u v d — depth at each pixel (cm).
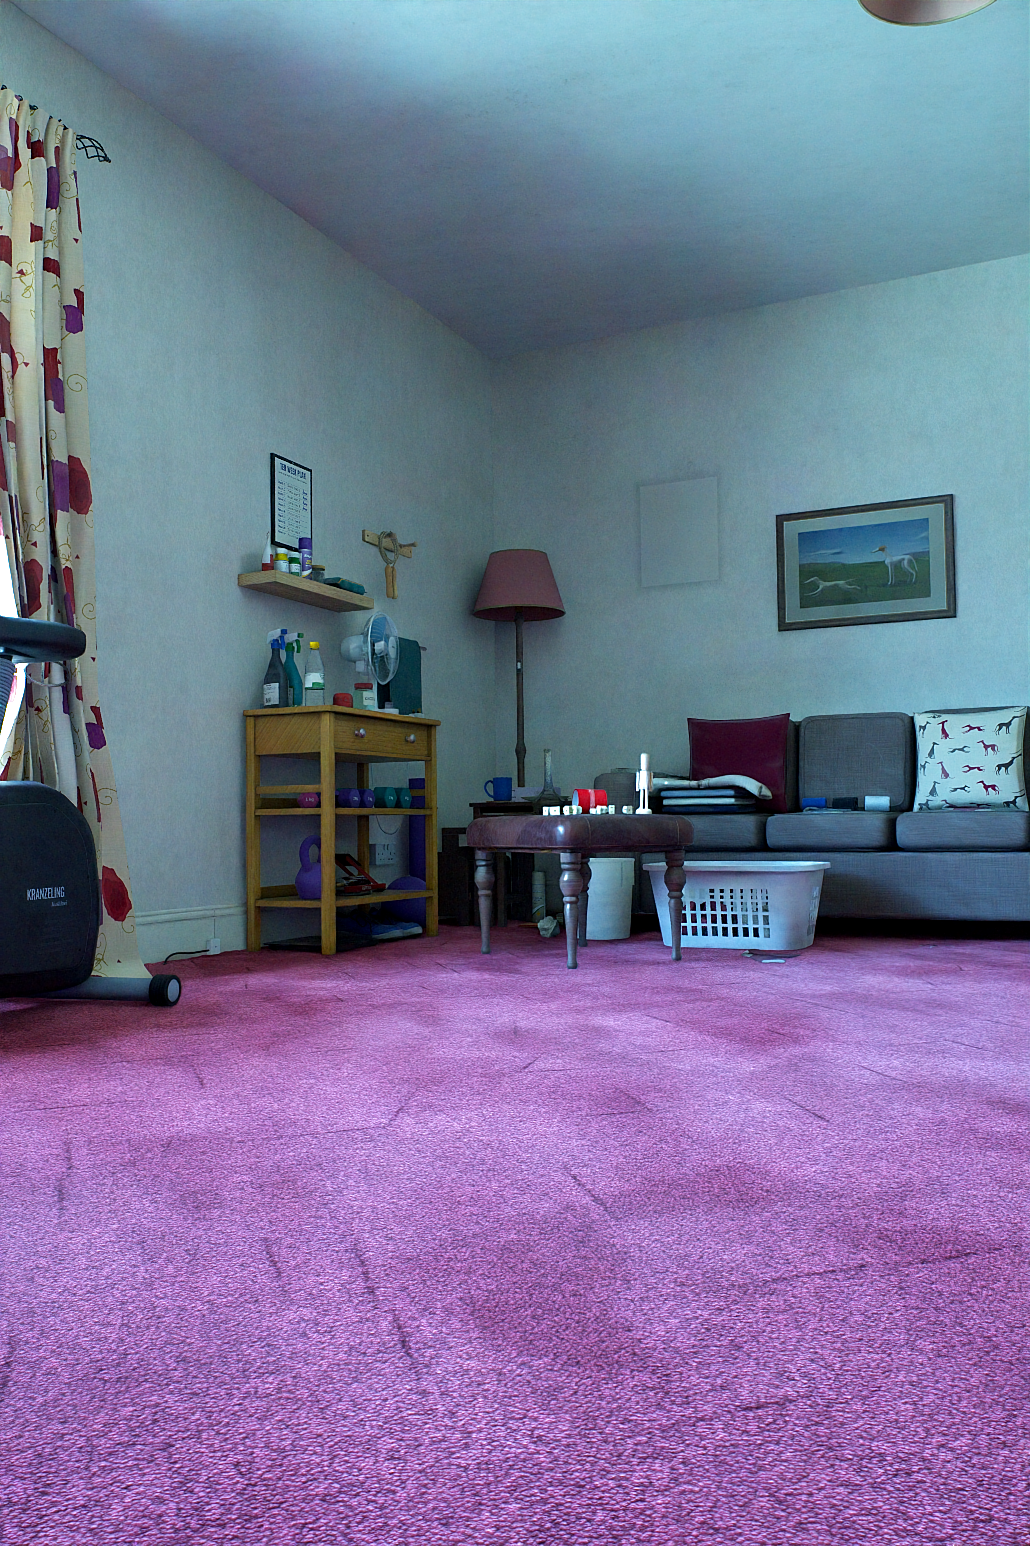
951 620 495.2
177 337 388.6
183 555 388.1
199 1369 92.2
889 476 507.7
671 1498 73.7
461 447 559.9
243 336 418.8
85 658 331.5
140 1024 256.1
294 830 436.6
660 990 298.3
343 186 429.9
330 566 462.0
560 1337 97.1
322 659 455.4
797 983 308.1
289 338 442.7
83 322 331.4
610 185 431.5
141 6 334.6
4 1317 102.5
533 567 539.5
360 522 481.6
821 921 498.4
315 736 396.7
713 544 539.4
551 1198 133.3
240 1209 130.8
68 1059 217.9
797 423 525.1
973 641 491.3
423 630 523.7
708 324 543.8
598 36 349.8
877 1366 91.2
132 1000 283.3
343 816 464.8
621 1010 267.1
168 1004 279.8
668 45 354.2
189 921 382.6
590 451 566.4
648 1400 86.3
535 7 337.1
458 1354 94.2
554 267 494.4
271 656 410.9
